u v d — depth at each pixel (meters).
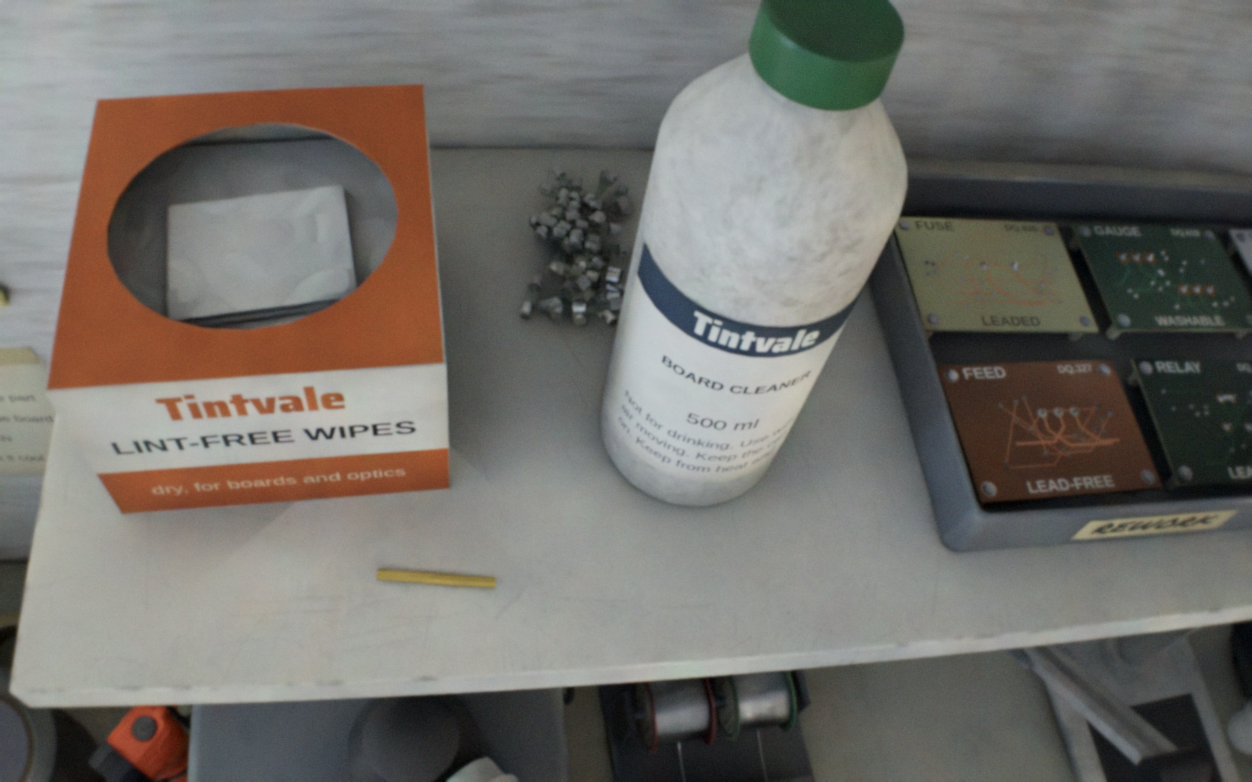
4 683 0.620
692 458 0.339
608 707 0.759
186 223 0.331
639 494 0.372
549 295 0.414
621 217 0.441
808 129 0.238
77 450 0.352
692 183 0.253
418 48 0.406
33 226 0.463
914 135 0.479
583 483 0.371
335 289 0.324
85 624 0.320
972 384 0.398
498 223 0.431
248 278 0.322
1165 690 0.811
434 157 0.447
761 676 0.724
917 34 0.426
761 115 0.241
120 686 0.311
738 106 0.245
